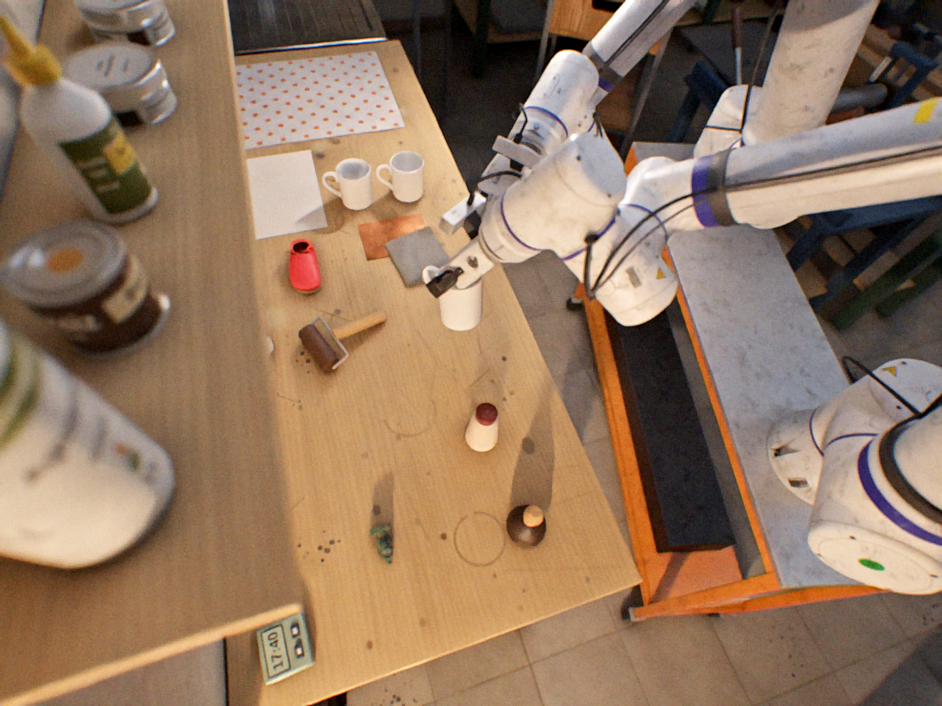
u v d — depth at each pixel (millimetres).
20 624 295
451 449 943
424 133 1445
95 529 277
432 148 1411
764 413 1074
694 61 3522
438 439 952
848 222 1616
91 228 368
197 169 512
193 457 354
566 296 2308
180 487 342
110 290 349
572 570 843
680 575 1488
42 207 470
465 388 1014
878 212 1651
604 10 2081
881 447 675
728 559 1521
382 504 881
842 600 1686
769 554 929
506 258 733
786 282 1283
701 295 1240
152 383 382
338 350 1041
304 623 762
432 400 995
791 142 597
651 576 1481
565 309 2267
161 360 393
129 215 460
